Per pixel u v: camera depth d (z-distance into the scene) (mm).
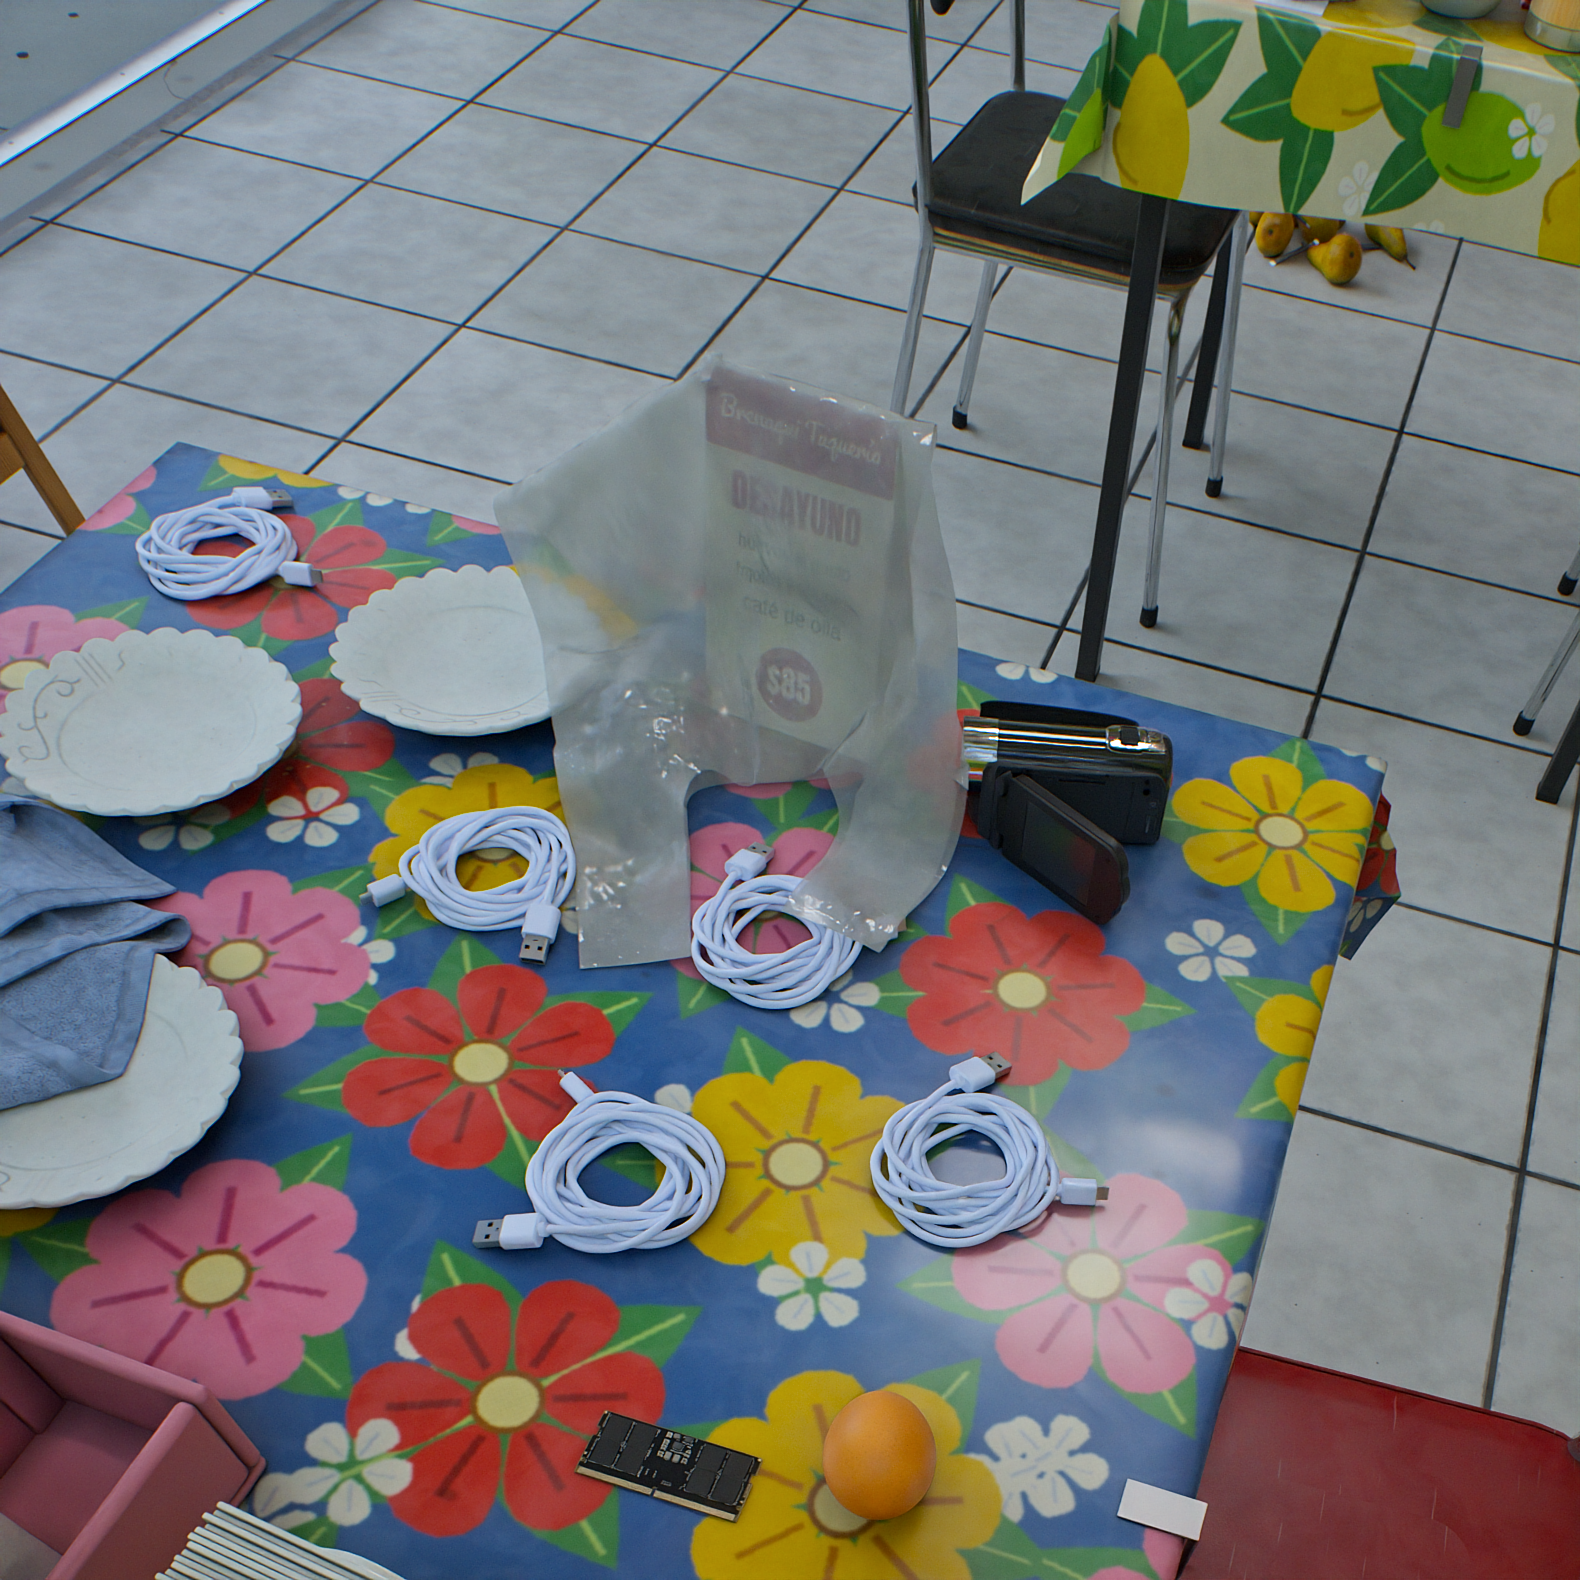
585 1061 673
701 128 2865
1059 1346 614
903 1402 552
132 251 2466
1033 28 3243
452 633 806
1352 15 1401
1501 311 2728
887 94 3010
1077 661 2046
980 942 732
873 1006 704
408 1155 639
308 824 738
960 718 820
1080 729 738
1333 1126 1680
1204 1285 635
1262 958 741
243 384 2287
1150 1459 590
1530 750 2063
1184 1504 579
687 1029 688
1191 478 2356
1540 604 2249
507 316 2451
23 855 674
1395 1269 1584
